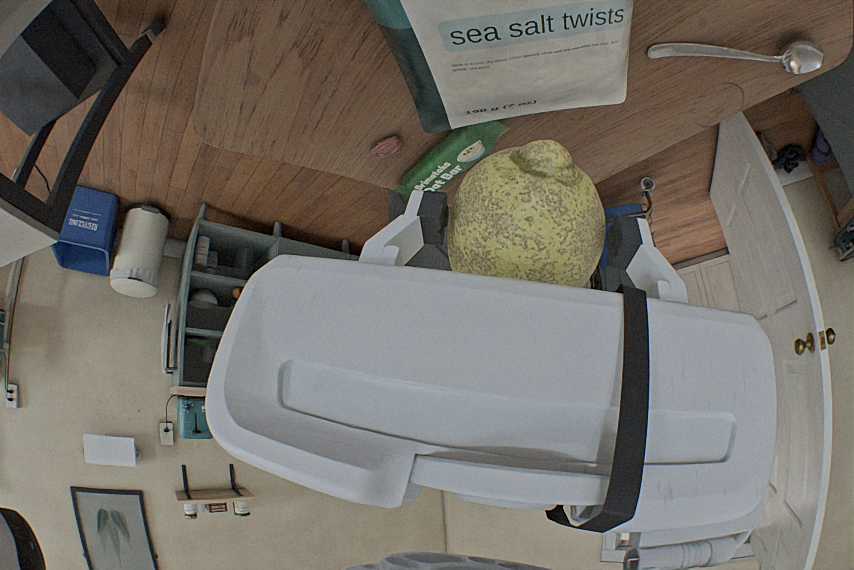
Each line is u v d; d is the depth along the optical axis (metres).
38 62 0.237
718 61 0.145
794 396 0.667
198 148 1.019
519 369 0.090
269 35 0.151
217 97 0.188
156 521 1.153
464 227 0.140
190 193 1.271
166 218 1.370
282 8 0.135
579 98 0.185
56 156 0.759
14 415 0.749
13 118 0.299
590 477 0.065
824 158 0.742
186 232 1.591
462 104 0.186
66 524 0.772
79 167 0.377
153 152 0.965
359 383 0.096
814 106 0.359
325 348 0.100
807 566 0.286
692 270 2.482
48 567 0.563
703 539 0.063
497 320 0.098
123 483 1.105
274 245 1.605
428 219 0.136
